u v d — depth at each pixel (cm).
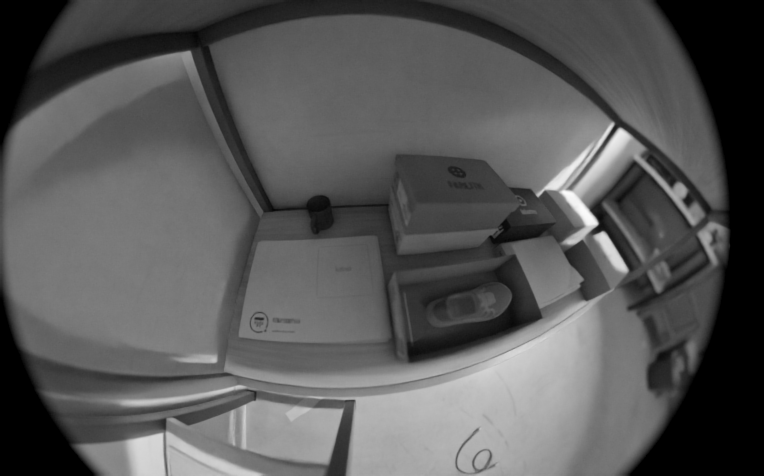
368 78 36.1
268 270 48.6
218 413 22.3
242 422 31.1
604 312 44.8
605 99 20.8
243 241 61.0
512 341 34.0
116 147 13.0
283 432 32.7
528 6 8.1
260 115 40.5
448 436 31.3
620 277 27.0
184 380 15.9
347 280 47.6
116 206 14.6
